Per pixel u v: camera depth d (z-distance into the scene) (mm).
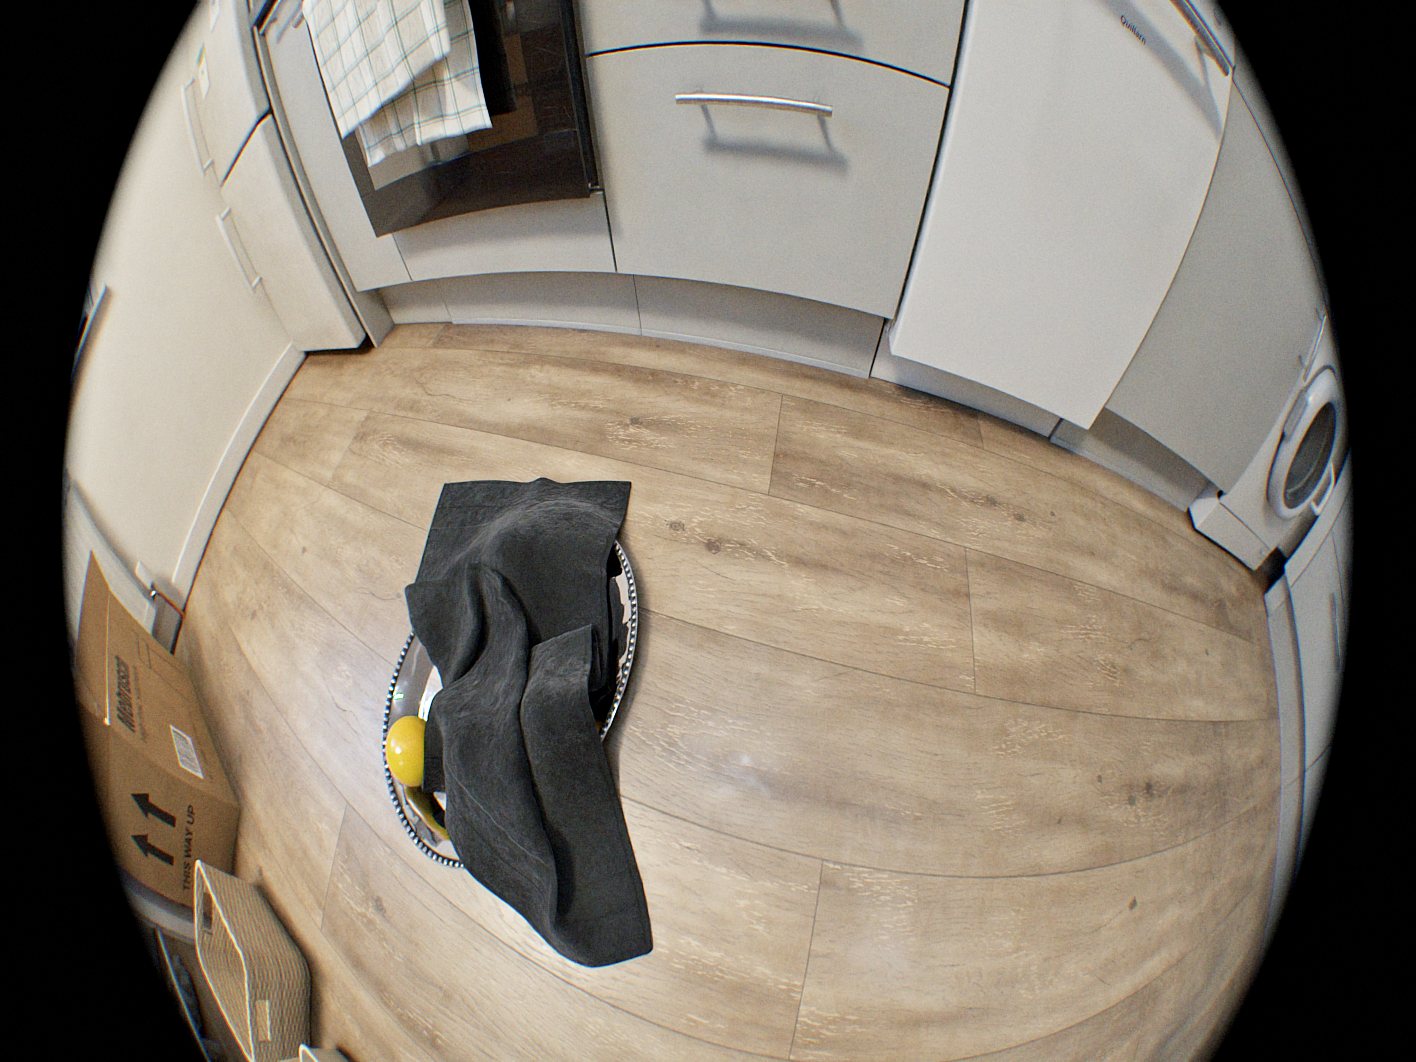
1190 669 390
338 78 279
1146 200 239
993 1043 244
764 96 361
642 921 353
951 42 271
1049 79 232
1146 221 255
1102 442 582
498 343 811
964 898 338
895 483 599
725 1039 296
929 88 318
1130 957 221
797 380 709
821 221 482
